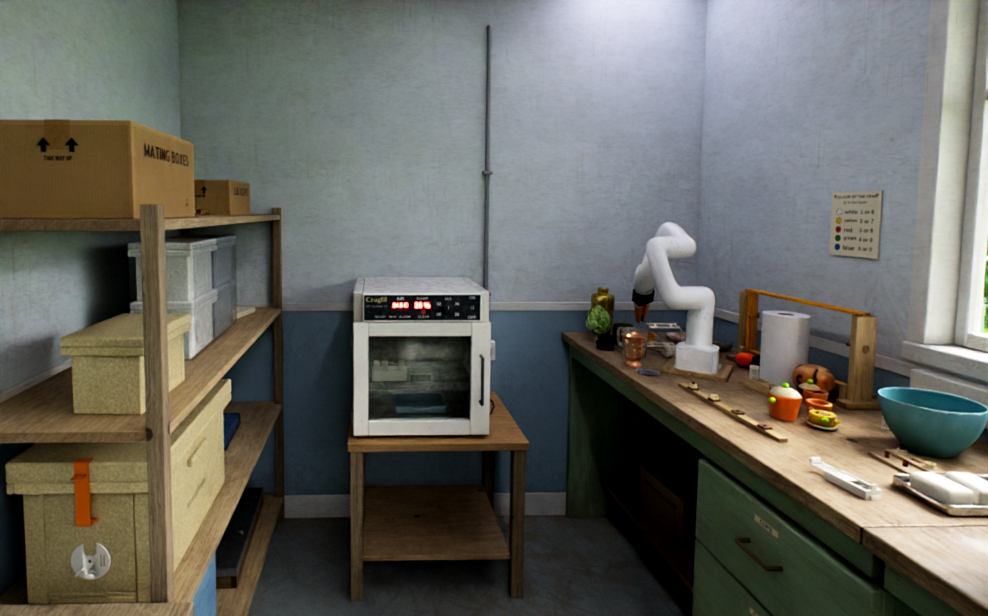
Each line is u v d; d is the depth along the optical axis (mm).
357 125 2424
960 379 1369
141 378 1159
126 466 1168
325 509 2537
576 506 2534
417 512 2299
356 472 1965
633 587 2074
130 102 1912
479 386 1978
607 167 2462
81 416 1154
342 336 2488
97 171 1098
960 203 1437
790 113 1936
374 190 2446
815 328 1826
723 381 1773
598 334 2214
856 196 1665
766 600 1211
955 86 1416
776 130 2004
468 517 2262
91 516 1195
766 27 2055
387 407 2184
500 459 2545
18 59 1309
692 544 2044
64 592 1209
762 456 1237
